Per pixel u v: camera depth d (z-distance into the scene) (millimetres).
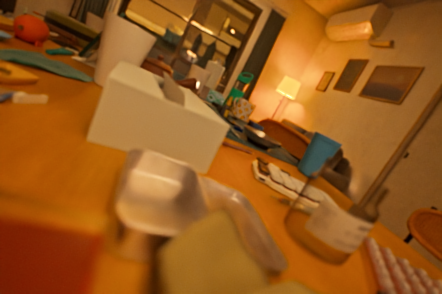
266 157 513
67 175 152
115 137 213
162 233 113
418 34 2144
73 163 167
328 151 495
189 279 100
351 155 2337
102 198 147
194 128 236
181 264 100
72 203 132
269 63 3502
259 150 537
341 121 2614
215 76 1177
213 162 314
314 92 3240
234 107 1060
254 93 3616
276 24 3215
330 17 3125
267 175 347
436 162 1712
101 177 167
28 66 323
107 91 196
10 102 205
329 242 193
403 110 2023
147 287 106
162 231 113
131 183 177
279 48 3455
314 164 509
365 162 2172
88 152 190
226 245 129
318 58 3441
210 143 249
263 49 3305
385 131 2103
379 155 2074
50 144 175
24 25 430
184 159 246
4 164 134
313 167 511
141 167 197
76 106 270
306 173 518
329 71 3109
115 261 111
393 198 1890
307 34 3476
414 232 780
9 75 247
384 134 2102
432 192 1669
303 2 3290
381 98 2250
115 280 102
